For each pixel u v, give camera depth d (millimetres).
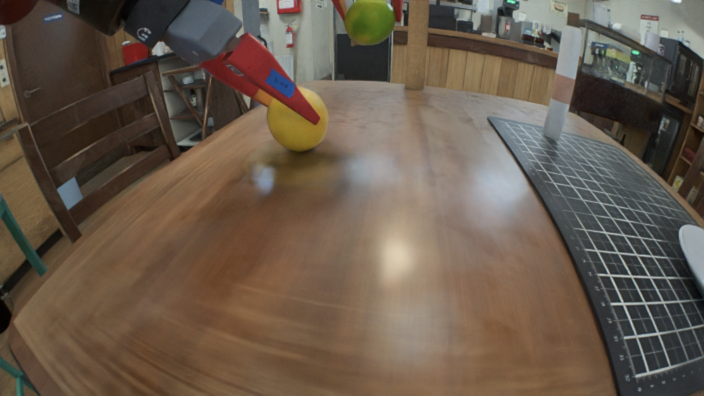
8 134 621
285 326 122
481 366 99
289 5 3228
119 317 114
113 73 1826
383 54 4387
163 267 149
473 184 230
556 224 174
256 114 421
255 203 209
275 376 100
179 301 129
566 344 98
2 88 786
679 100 1225
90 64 1590
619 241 148
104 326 107
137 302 124
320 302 134
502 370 95
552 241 163
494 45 1544
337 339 116
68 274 132
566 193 209
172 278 142
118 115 2001
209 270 150
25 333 83
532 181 227
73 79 1460
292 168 256
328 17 4135
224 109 1994
